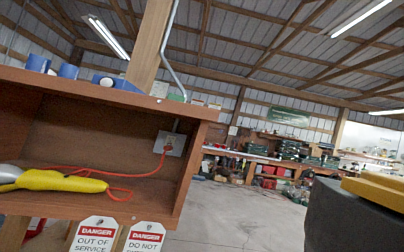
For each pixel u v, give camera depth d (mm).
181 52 4087
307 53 3540
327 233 252
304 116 4717
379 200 190
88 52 4181
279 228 2096
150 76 661
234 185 3631
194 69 4238
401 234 160
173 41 3789
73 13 3551
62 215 342
